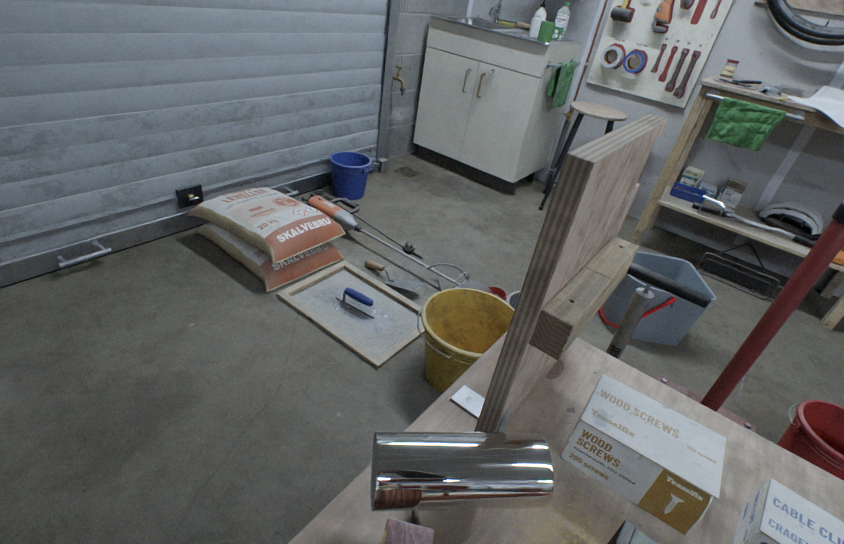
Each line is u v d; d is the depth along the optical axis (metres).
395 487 0.294
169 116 1.802
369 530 0.341
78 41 1.482
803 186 2.377
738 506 0.404
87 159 1.643
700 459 0.372
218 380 1.406
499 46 2.584
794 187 2.401
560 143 3.015
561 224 0.293
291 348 1.561
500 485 0.305
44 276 1.675
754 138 2.017
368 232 2.288
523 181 3.188
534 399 0.472
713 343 1.944
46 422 1.212
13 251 1.580
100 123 1.625
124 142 1.715
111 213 1.772
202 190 2.040
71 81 1.514
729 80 2.150
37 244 1.629
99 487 1.096
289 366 1.494
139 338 1.498
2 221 1.518
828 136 2.249
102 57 1.552
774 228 2.254
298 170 2.442
